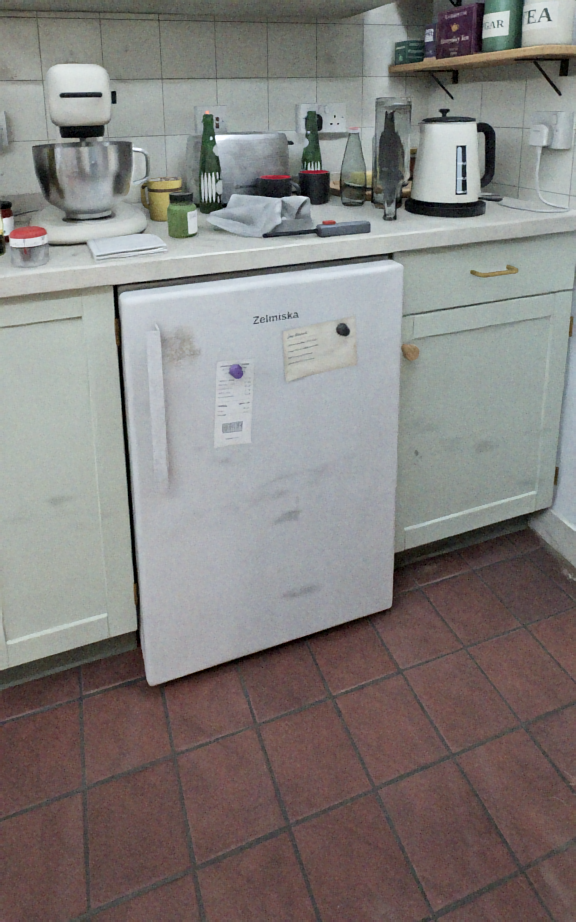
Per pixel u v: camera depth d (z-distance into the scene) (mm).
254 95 1594
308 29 1608
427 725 1031
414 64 1565
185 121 1548
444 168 1230
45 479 999
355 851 861
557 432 1367
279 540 1098
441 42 1494
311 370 1047
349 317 1052
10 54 1386
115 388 1000
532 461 1369
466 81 1611
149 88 1502
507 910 793
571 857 846
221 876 837
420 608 1270
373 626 1232
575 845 860
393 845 866
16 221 1301
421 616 1250
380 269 1058
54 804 929
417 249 1120
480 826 886
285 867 845
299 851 863
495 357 1271
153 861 855
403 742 1005
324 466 1098
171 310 943
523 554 1415
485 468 1324
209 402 996
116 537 1054
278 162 1425
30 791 949
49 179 1056
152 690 1108
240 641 1114
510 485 1361
